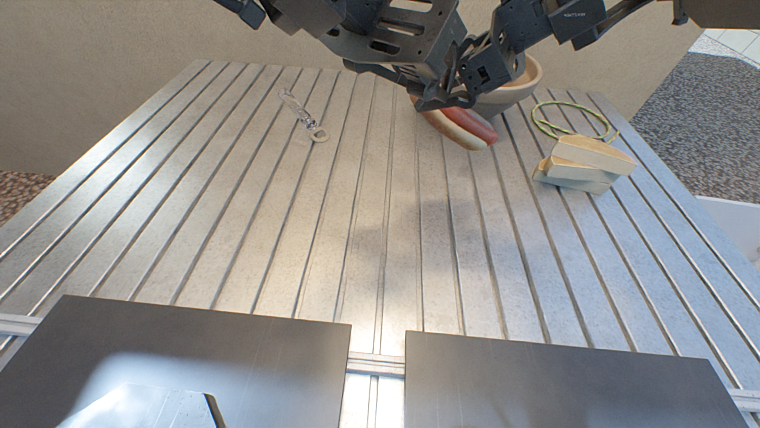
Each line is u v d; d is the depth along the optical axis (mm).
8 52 1003
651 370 332
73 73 1048
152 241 445
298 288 407
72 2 864
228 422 284
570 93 829
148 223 477
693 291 430
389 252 452
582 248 473
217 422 283
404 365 333
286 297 397
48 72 1052
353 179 555
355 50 211
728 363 365
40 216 466
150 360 316
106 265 416
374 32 201
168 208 489
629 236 494
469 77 271
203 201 503
